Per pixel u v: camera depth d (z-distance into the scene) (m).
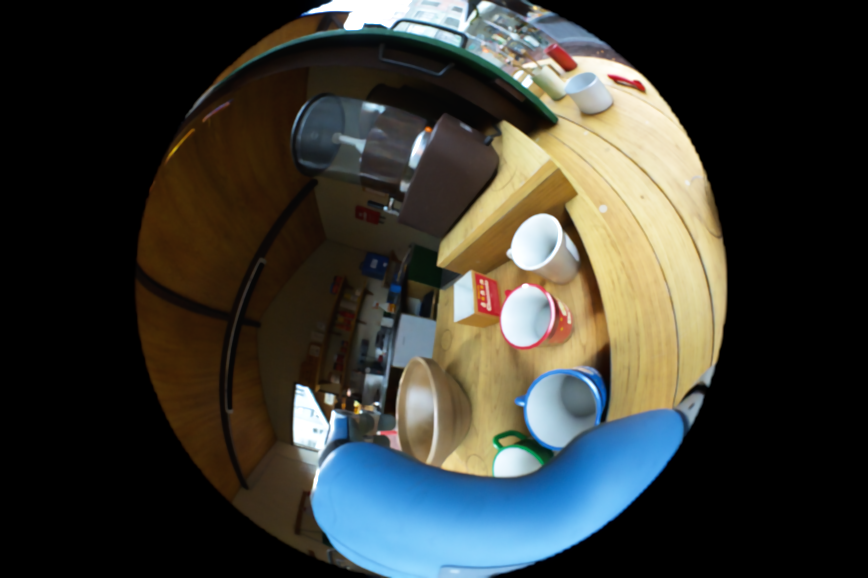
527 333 0.200
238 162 0.330
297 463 0.637
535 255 0.221
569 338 0.161
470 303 0.366
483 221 0.238
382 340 1.572
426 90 0.495
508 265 0.326
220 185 0.291
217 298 0.581
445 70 0.131
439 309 0.616
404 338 1.496
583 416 0.093
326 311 1.768
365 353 1.765
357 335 1.846
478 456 0.198
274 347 1.297
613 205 0.093
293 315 1.549
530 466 0.097
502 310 0.198
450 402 0.220
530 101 0.142
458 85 0.175
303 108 0.116
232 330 0.490
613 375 0.069
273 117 0.326
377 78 0.402
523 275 0.278
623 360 0.065
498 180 0.215
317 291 1.790
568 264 0.155
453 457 0.249
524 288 0.175
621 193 0.080
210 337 0.456
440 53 0.101
